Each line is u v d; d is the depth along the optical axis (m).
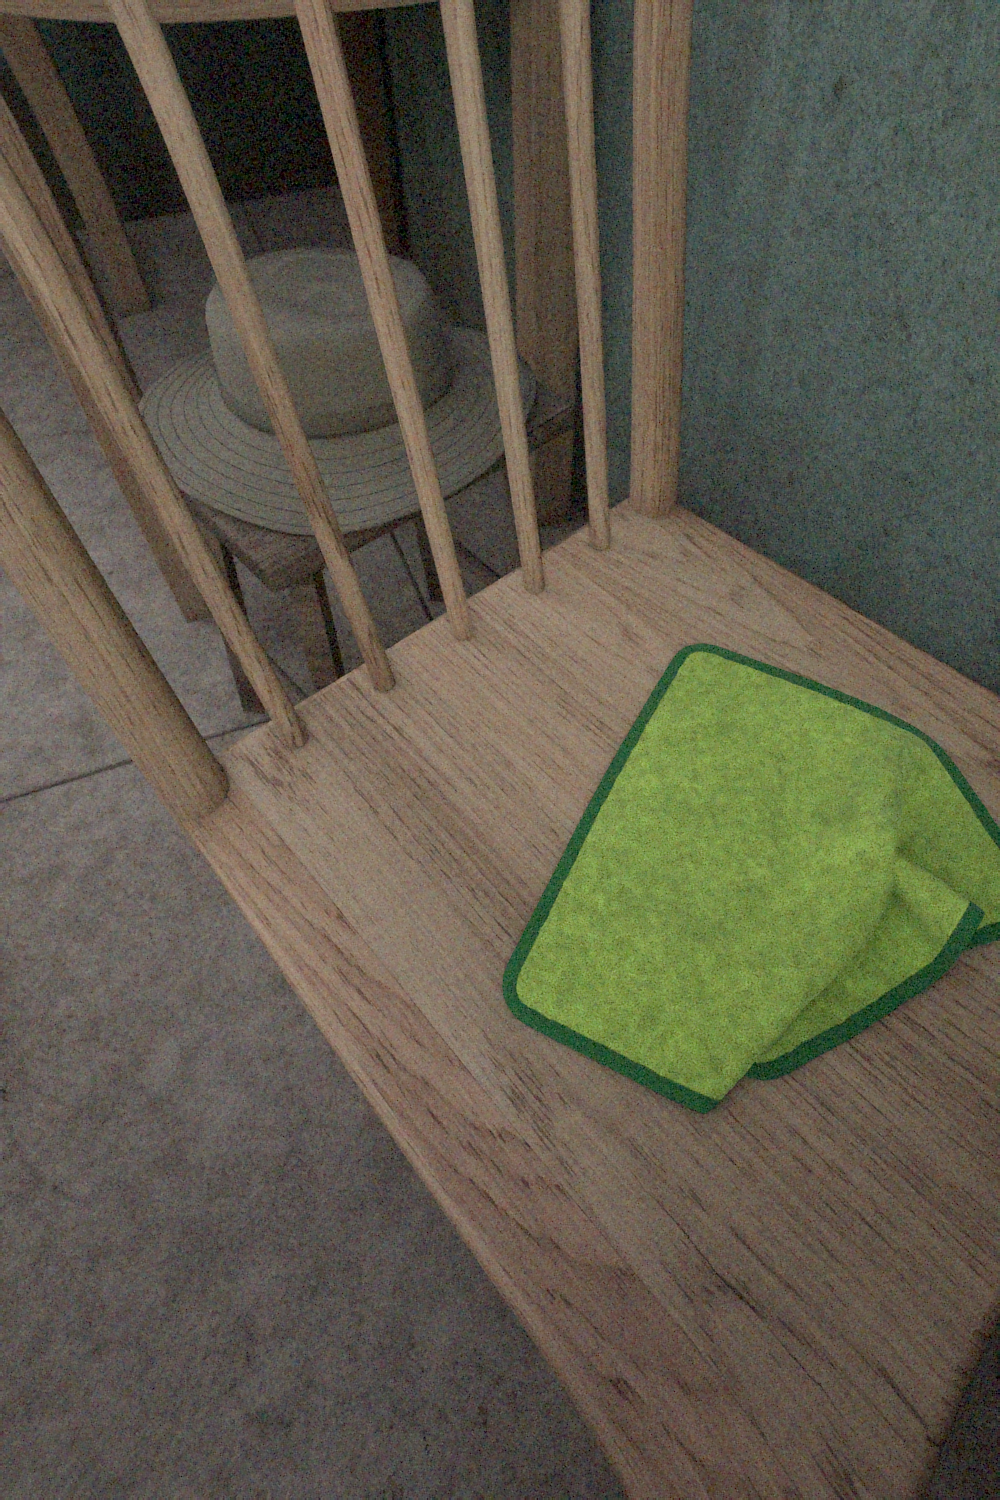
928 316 0.556
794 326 0.688
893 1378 0.310
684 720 0.488
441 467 0.658
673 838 0.441
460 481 0.650
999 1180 0.347
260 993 0.850
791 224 0.652
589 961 0.402
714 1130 0.360
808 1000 0.380
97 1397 0.666
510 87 1.055
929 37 0.501
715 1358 0.312
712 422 0.853
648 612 0.543
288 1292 0.698
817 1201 0.343
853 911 0.396
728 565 0.568
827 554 0.741
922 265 0.547
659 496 0.585
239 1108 0.785
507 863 0.435
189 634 1.144
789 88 0.609
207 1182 0.748
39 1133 0.772
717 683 0.504
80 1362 0.677
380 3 0.741
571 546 0.581
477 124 0.369
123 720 0.392
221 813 0.455
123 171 1.837
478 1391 0.659
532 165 0.873
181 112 0.295
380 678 0.496
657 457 0.563
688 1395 0.306
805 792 0.458
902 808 0.452
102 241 1.544
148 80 0.288
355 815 0.453
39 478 0.318
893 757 0.447
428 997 0.394
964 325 0.531
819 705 0.494
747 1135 0.358
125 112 1.768
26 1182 0.749
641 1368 0.310
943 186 0.514
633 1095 0.368
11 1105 0.787
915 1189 0.345
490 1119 0.363
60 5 0.683
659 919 0.410
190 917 0.900
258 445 0.669
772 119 0.635
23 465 0.309
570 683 0.508
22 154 0.714
